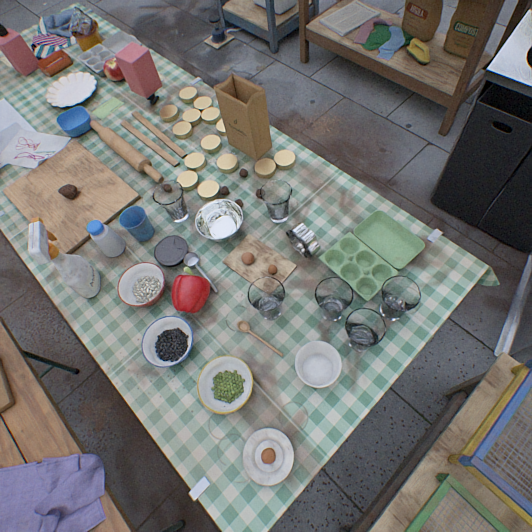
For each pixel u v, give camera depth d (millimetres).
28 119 1276
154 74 1150
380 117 2114
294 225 900
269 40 2435
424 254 886
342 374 774
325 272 889
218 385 781
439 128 2031
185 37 2686
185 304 819
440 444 919
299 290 874
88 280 876
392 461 1307
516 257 1628
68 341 1646
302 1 2078
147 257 959
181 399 781
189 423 757
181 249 934
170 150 1135
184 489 1328
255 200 1012
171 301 892
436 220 1757
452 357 1455
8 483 980
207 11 2824
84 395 1525
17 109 1308
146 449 1404
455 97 1796
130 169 1114
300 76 2354
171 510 1301
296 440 723
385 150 1993
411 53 1942
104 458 1403
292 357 801
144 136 1165
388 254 893
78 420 1479
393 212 951
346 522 1236
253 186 1036
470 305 1546
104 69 1281
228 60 2506
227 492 692
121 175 1106
